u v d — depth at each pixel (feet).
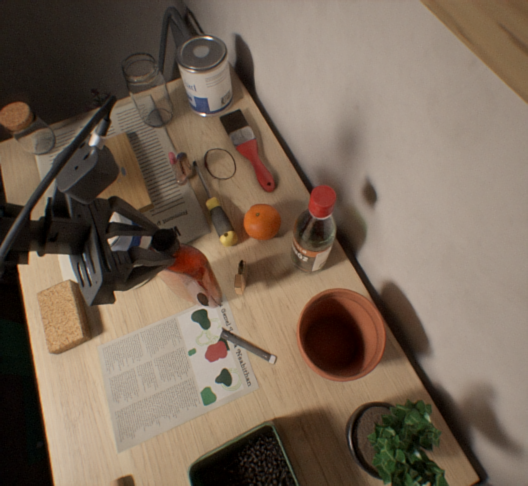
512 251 0.990
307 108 1.901
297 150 2.311
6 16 3.248
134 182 2.220
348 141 1.625
